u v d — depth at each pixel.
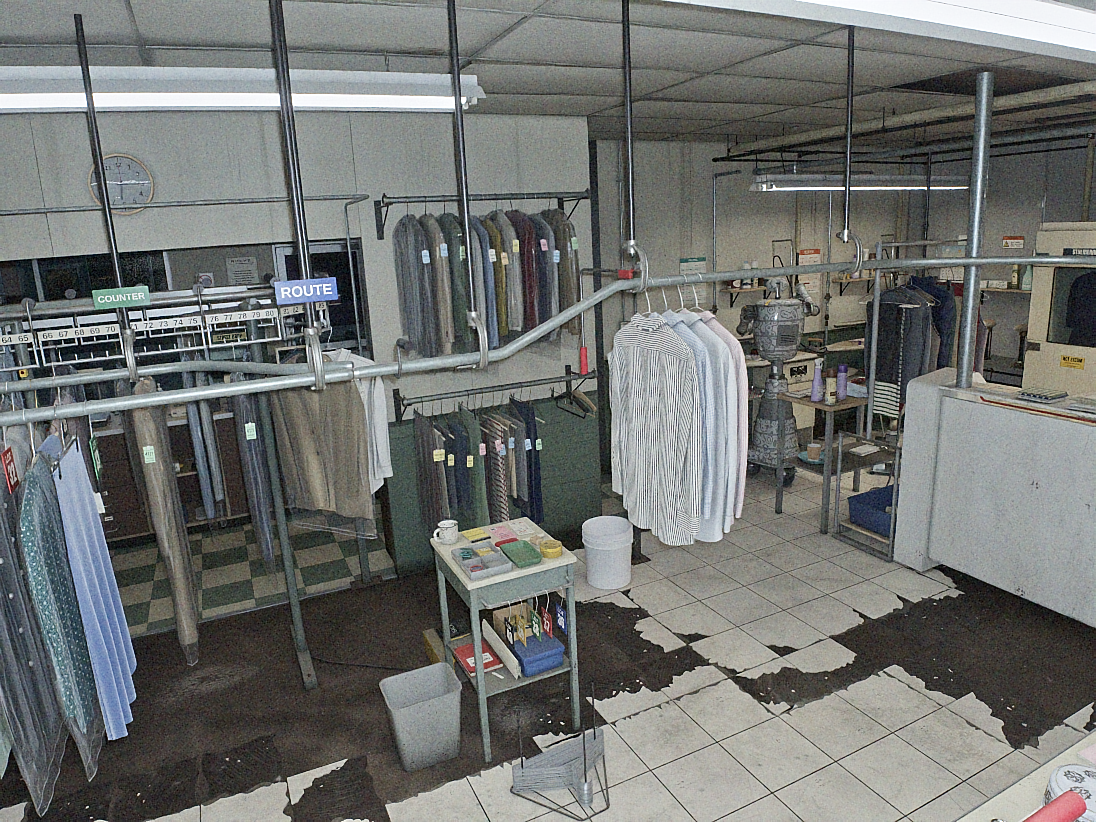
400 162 4.028
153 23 2.099
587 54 2.872
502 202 4.336
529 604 3.317
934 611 3.773
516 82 3.229
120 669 1.886
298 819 2.603
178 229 3.612
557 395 4.765
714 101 4.107
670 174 5.930
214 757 2.950
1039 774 1.455
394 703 2.932
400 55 2.743
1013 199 6.237
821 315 6.985
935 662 3.331
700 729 2.982
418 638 3.806
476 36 2.508
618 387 2.597
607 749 2.897
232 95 2.375
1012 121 5.302
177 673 3.563
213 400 5.283
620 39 2.699
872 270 7.029
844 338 7.185
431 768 2.839
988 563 3.778
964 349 3.736
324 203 3.897
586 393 4.856
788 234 6.604
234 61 2.677
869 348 4.342
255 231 3.774
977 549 3.828
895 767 2.685
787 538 4.775
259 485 2.804
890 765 2.697
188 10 1.997
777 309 5.451
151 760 2.936
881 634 3.590
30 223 3.324
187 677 3.526
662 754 2.849
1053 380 5.129
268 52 2.622
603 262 5.822
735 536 4.855
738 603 3.984
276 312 2.951
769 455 5.722
